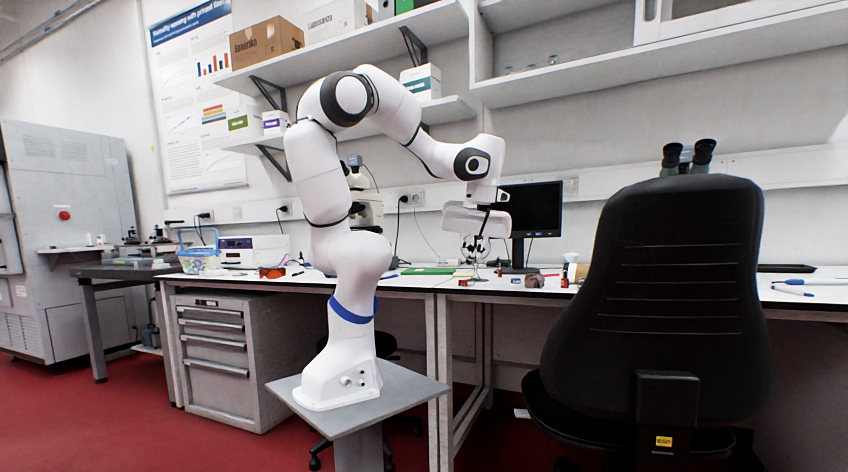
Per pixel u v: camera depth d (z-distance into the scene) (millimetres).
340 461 944
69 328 2747
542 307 1707
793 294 887
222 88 2518
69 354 2753
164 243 2447
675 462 760
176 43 2658
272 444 1712
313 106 777
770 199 1353
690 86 1407
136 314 3152
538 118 1662
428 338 1285
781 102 1302
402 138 921
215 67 2519
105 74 3114
